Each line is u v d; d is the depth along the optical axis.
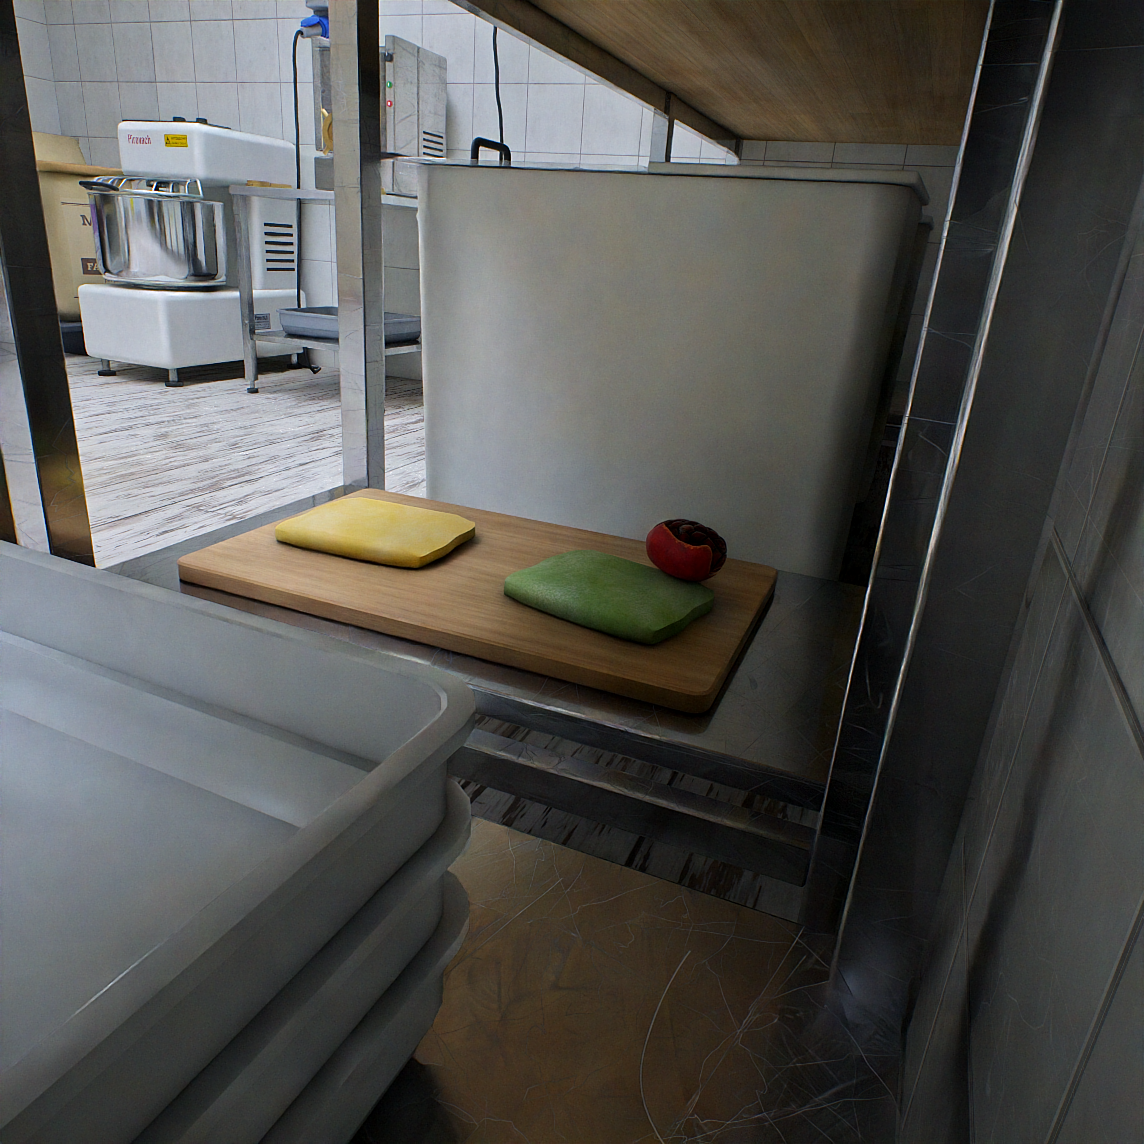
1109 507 0.336
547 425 1.058
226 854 0.323
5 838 0.323
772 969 0.413
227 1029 0.219
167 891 0.303
